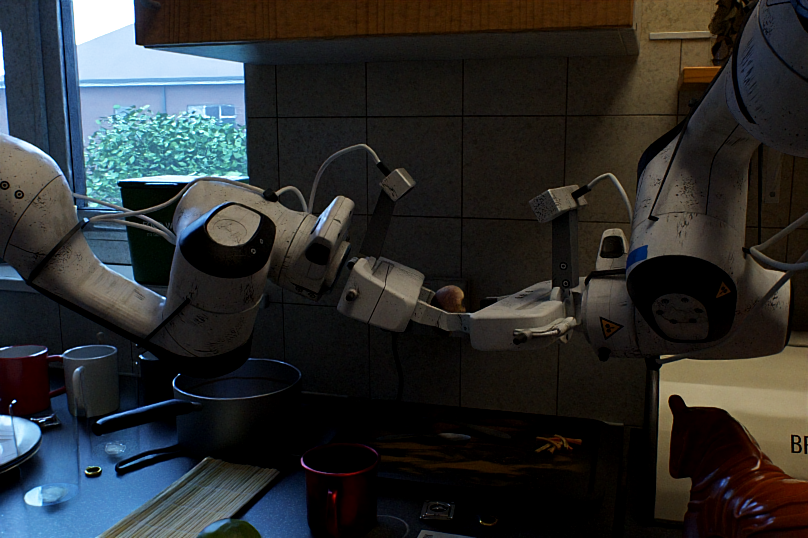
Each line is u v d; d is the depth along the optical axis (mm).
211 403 1049
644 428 1046
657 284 651
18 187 760
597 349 773
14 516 916
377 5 865
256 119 1282
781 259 1086
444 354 1255
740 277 651
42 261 790
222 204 821
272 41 931
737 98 495
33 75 1589
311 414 1226
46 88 1609
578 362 1194
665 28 1080
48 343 1485
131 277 1468
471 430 1165
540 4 815
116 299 835
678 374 939
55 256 803
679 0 1069
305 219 864
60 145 1622
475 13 836
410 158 1217
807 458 854
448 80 1180
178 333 809
